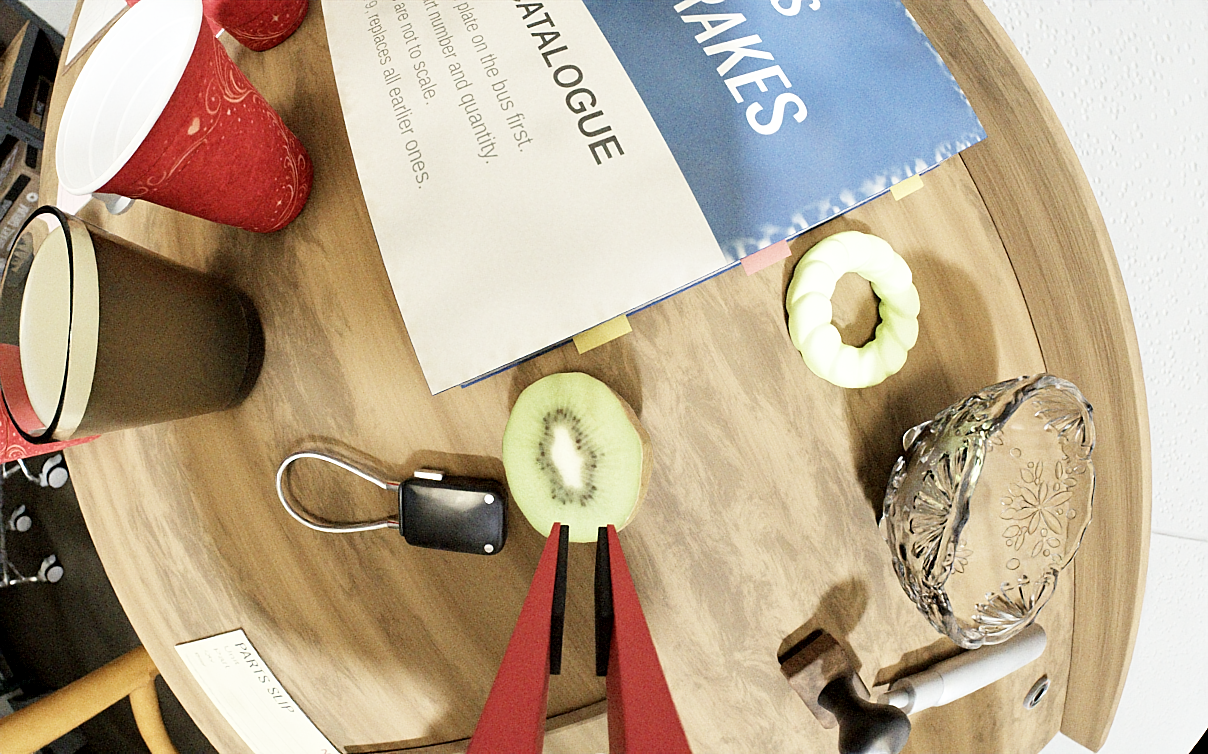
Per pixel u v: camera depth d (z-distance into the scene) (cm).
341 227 19.1
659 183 15.4
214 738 12.9
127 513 15.8
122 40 9.7
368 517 17.0
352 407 17.8
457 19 16.4
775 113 16.1
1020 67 14.5
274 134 15.2
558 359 18.5
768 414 18.3
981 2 15.1
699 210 15.3
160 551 15.6
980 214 20.4
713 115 16.0
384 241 14.8
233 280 18.5
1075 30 11.4
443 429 17.8
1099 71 11.1
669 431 18.1
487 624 16.3
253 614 15.5
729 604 16.8
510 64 16.1
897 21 17.6
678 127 15.8
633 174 15.4
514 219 15.1
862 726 10.2
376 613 16.1
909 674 15.7
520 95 15.9
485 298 14.6
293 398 17.7
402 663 15.7
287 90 20.3
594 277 14.8
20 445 9.5
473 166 15.3
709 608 16.7
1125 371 12.6
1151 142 9.5
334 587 16.2
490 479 17.5
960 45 17.2
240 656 14.7
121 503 15.9
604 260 14.9
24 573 64.6
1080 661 13.2
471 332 14.4
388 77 15.9
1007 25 15.3
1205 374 7.8
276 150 15.5
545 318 14.5
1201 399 8.0
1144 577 9.6
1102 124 12.2
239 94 12.4
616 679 5.1
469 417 17.9
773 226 15.3
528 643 5.4
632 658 5.2
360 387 18.0
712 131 15.9
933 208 20.3
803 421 18.3
